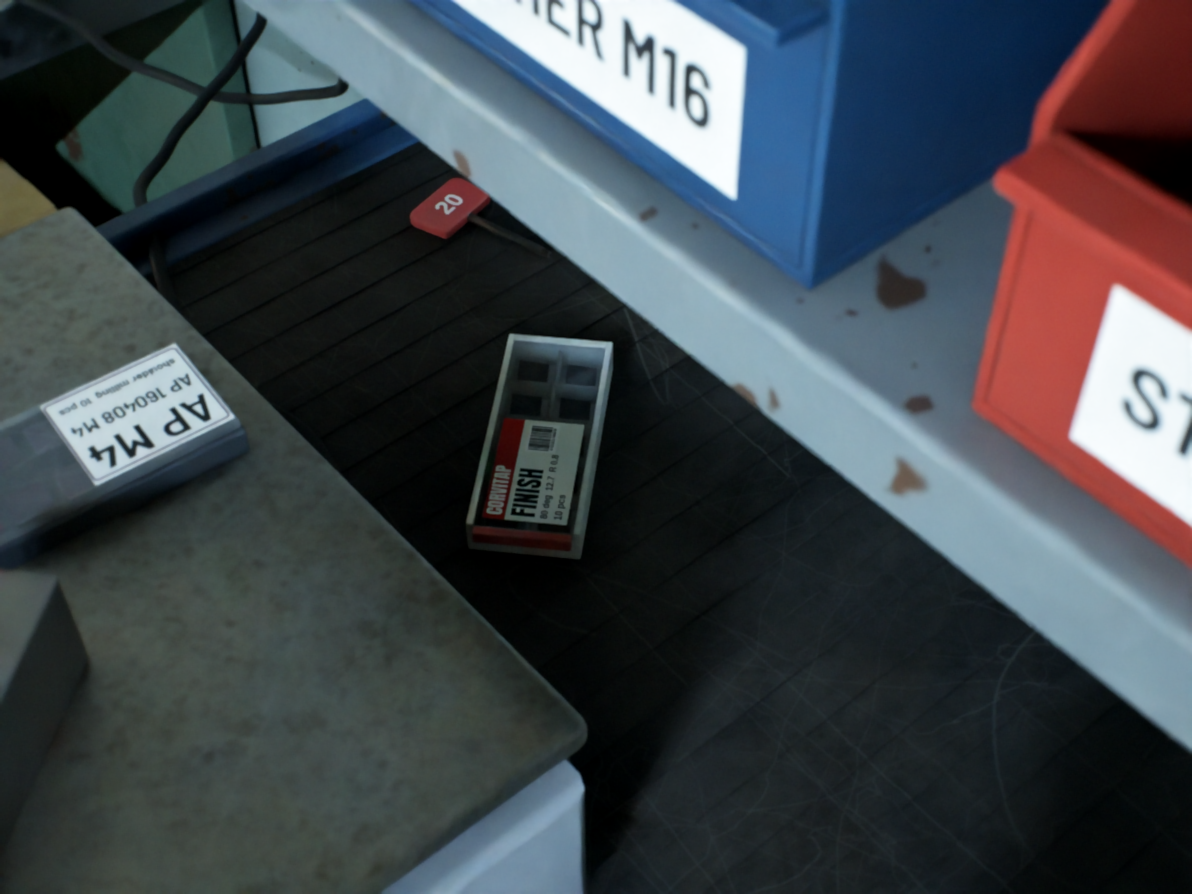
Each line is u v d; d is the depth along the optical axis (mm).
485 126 369
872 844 551
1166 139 289
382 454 666
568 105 362
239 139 1106
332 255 744
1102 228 244
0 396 549
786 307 325
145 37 1126
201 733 464
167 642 484
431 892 456
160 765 457
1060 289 273
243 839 442
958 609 613
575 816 482
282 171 773
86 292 582
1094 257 264
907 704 587
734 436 671
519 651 603
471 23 376
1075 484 294
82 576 500
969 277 330
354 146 792
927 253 335
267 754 459
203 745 461
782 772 570
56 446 520
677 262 336
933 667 597
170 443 516
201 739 462
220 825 445
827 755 574
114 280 586
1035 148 257
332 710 468
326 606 492
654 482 656
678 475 658
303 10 411
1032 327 282
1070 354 279
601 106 352
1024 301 281
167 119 1171
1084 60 255
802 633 608
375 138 796
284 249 746
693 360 700
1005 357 292
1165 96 279
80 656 473
